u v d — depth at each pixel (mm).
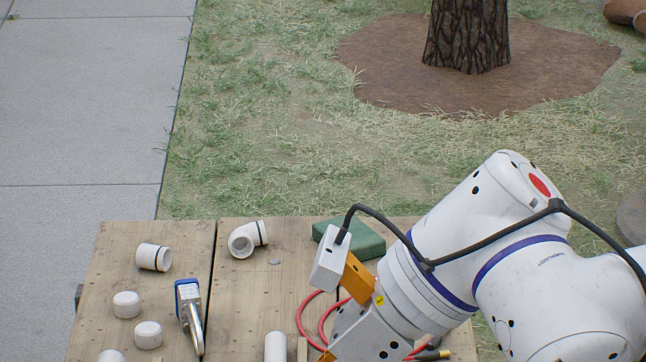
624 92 4654
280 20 5226
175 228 2277
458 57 4774
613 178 4155
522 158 1522
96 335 2023
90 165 4239
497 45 4784
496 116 4501
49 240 3869
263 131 4451
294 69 4846
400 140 4384
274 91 4684
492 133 4415
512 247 1447
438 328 1530
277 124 4480
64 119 4508
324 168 4205
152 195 4076
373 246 2178
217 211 4024
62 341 3458
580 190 4096
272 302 2089
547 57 4871
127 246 2231
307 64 4831
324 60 4911
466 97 4613
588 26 5081
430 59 4818
